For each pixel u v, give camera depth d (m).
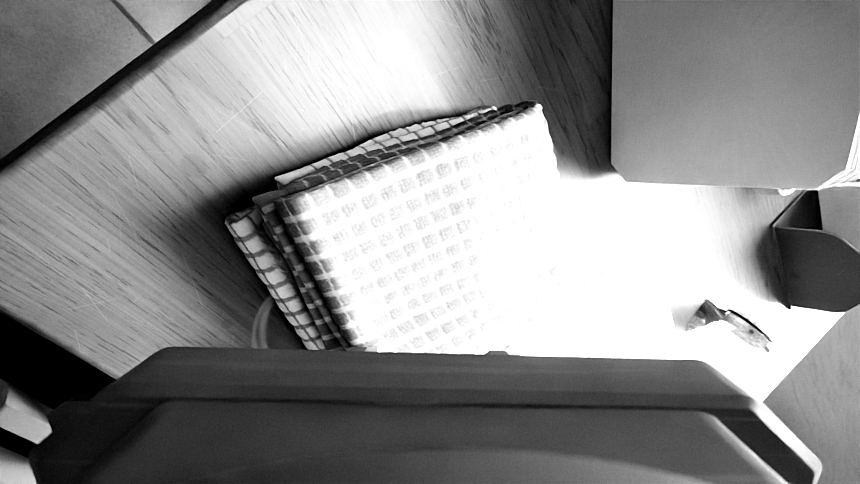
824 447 1.715
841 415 1.533
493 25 0.397
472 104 0.413
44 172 0.298
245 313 0.387
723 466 0.085
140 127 0.312
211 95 0.324
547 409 0.102
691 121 0.449
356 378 0.105
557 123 0.460
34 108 0.862
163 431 0.088
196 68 0.315
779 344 0.834
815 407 1.561
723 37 0.408
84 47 0.864
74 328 0.335
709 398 0.105
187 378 0.102
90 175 0.309
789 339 0.845
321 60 0.347
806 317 0.845
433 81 0.391
